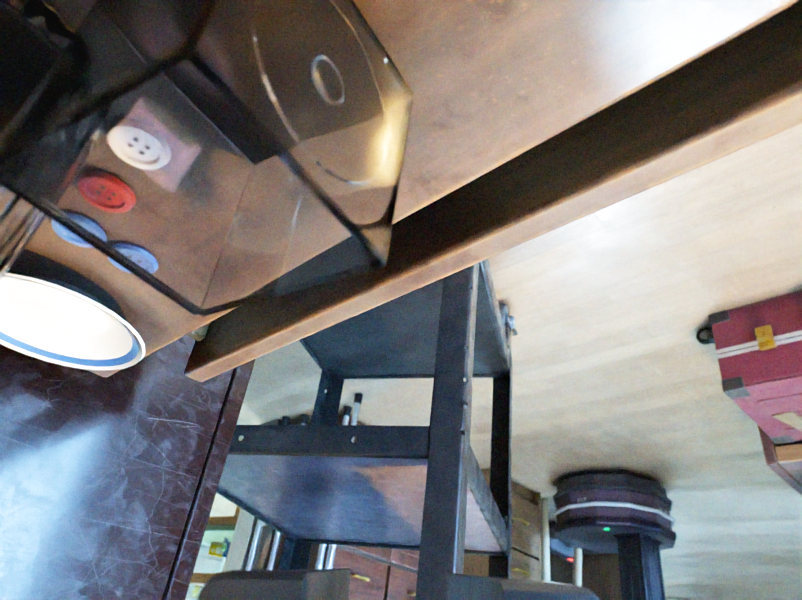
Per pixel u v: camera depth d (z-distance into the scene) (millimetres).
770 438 1740
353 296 362
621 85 202
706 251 1467
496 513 1267
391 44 199
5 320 381
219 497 4062
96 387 508
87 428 493
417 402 2411
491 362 1660
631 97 273
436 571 842
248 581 168
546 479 2973
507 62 200
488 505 1168
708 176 1275
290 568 1577
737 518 3086
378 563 2441
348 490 1174
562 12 184
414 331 1571
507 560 1452
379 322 1554
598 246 1499
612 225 1431
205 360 468
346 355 1730
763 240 1413
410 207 263
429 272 331
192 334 485
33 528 447
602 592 3542
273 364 2282
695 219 1383
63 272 344
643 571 2534
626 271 1567
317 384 2385
